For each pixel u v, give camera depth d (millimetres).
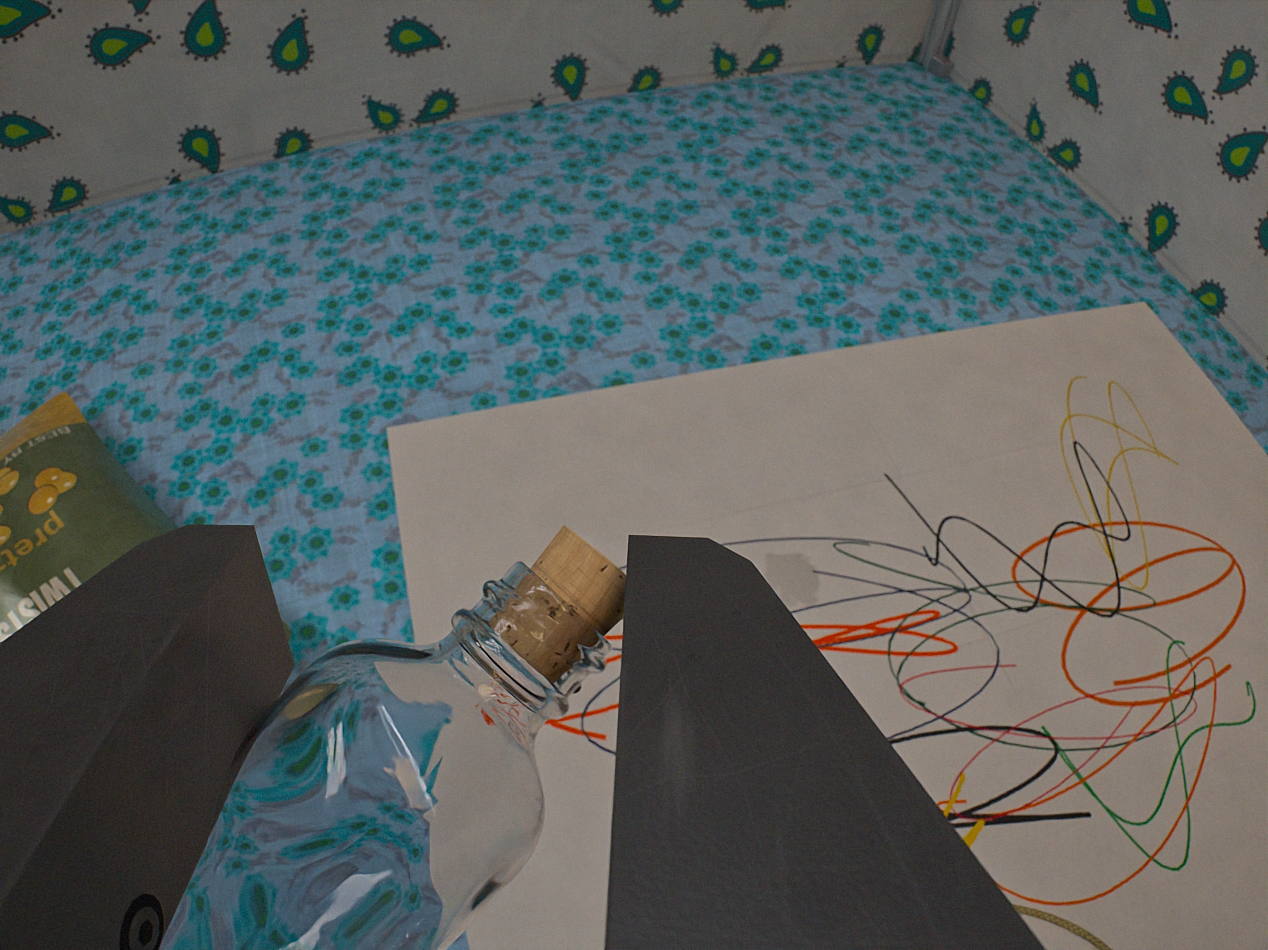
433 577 419
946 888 58
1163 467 492
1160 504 474
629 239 594
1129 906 330
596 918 325
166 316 525
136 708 75
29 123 524
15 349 501
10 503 373
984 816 357
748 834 64
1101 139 648
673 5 671
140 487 414
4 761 65
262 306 534
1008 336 557
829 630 413
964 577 436
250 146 624
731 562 97
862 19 750
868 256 600
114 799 70
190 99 571
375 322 529
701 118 706
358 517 438
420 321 531
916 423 501
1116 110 622
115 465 417
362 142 660
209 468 451
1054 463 489
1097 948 318
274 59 576
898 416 504
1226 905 327
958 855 61
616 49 687
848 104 742
